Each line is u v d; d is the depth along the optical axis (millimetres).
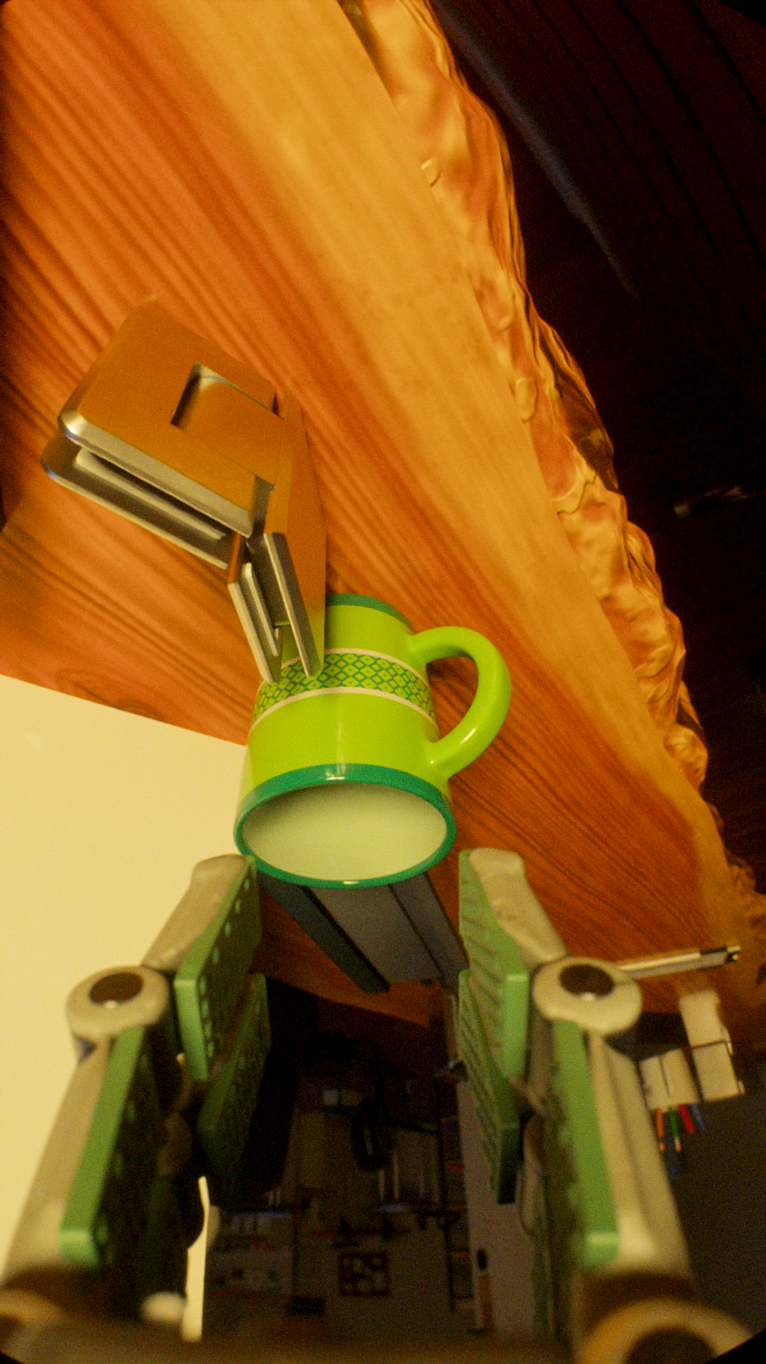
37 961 267
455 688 359
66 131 171
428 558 293
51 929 278
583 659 344
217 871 134
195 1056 103
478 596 310
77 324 214
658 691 369
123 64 159
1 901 274
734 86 206
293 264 203
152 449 162
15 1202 209
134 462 158
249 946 134
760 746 1722
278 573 184
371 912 437
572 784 433
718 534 1206
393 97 169
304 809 307
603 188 553
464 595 309
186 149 177
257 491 186
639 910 597
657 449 1076
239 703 364
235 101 168
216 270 204
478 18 496
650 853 511
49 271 200
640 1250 56
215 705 364
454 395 238
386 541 285
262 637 207
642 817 468
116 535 279
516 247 214
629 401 1013
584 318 918
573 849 501
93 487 165
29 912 277
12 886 280
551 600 313
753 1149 5015
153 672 343
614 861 519
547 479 265
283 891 401
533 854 505
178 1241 90
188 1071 103
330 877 291
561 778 427
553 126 564
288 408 225
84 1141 69
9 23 144
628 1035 89
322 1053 2349
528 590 308
